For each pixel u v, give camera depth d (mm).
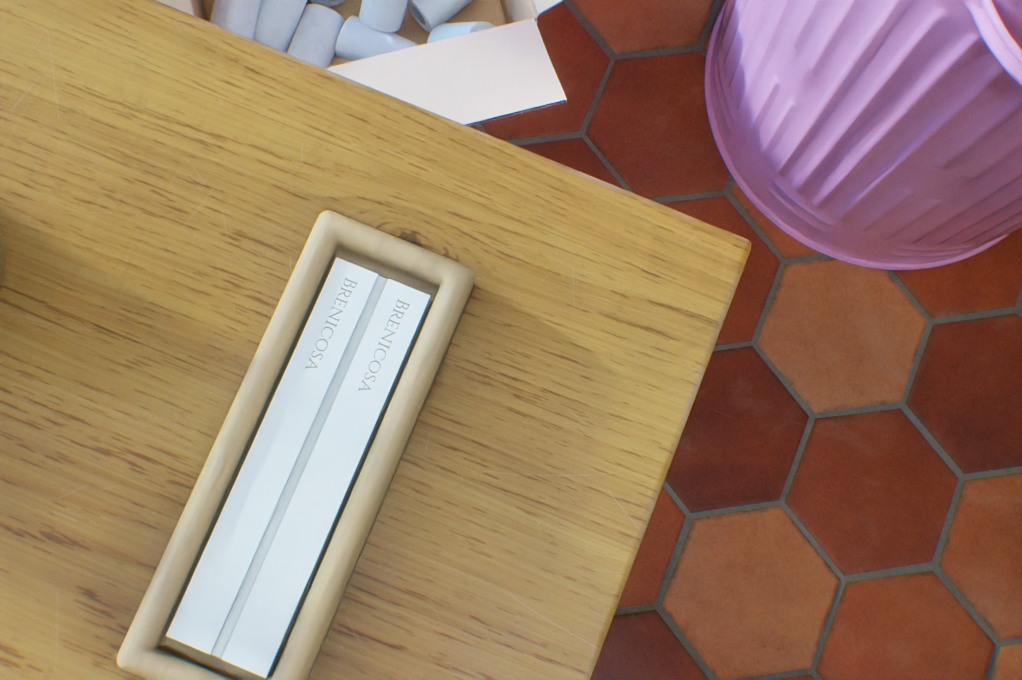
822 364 1266
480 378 455
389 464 430
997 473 1253
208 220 463
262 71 476
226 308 456
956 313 1284
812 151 1105
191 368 451
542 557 443
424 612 437
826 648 1209
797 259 1290
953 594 1226
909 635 1215
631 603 1209
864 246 1240
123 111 470
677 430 454
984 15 760
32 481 440
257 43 478
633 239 468
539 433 452
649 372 458
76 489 440
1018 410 1266
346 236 445
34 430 444
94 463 442
